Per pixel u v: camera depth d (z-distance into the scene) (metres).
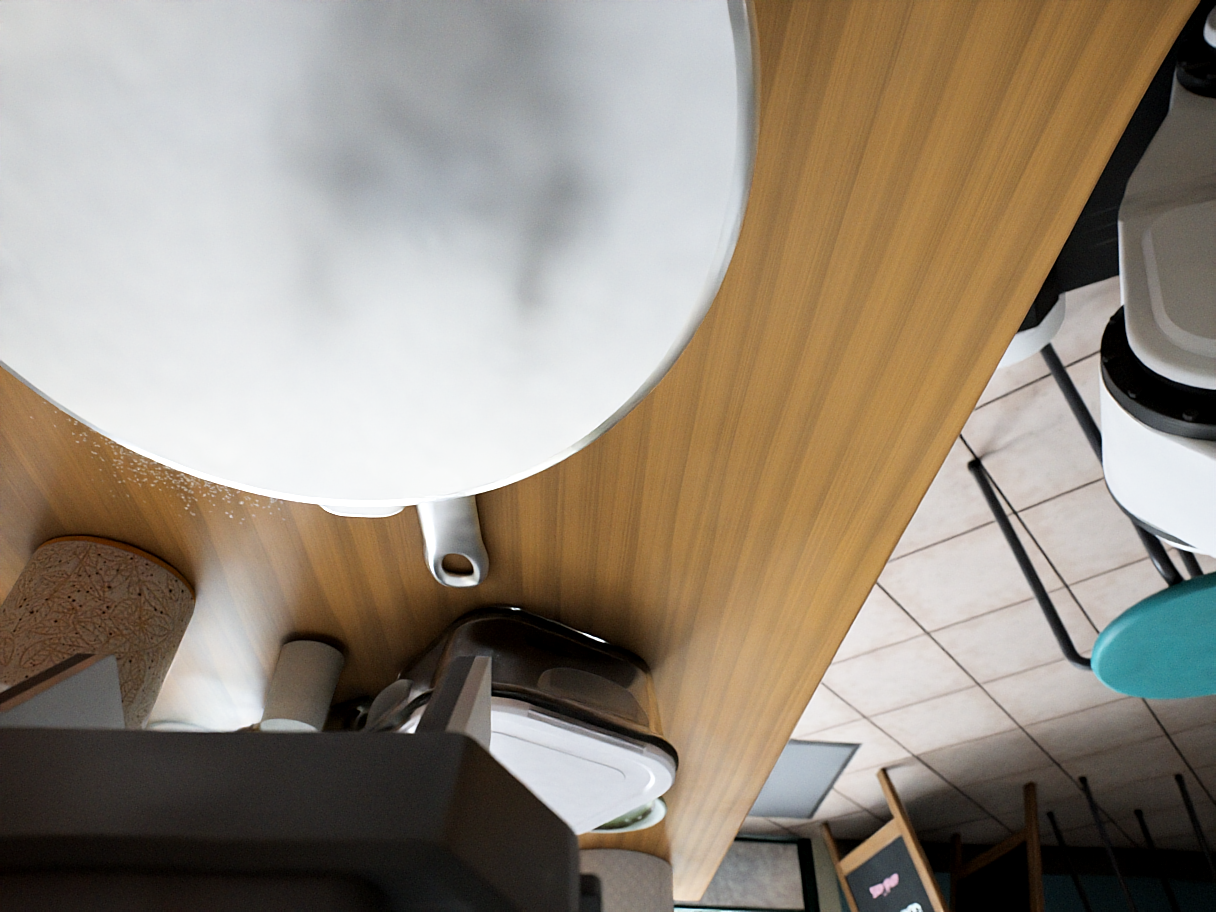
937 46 0.222
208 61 0.146
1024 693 2.015
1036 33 0.218
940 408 0.323
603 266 0.172
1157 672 1.049
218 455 0.209
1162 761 2.309
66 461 0.359
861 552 0.395
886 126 0.239
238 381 0.193
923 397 0.319
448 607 0.442
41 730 0.100
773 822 2.732
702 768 0.595
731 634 0.455
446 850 0.082
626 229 0.167
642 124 0.153
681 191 0.161
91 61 0.147
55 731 0.100
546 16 0.141
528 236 0.168
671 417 0.330
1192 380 0.453
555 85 0.149
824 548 0.393
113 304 0.180
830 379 0.313
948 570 1.639
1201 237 0.495
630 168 0.158
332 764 0.095
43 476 0.368
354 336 0.185
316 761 0.095
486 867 0.085
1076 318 1.172
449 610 0.444
